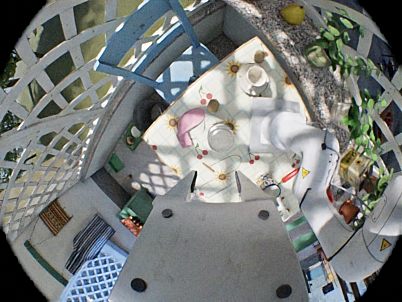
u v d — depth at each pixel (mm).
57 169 574
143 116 1096
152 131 483
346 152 363
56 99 285
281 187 520
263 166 490
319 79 294
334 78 272
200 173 530
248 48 333
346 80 250
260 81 355
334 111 302
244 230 52
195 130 465
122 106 842
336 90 289
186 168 528
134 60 573
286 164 475
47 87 199
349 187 441
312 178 184
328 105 321
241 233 51
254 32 532
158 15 260
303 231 1720
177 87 675
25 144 189
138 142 1326
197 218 62
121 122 1059
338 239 85
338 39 94
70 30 124
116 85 637
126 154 1412
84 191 1091
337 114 286
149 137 494
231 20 576
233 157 489
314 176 180
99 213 1108
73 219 772
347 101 289
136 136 1269
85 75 362
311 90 318
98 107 655
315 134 182
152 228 54
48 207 551
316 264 3050
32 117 185
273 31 261
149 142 502
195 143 484
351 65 109
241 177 125
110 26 248
